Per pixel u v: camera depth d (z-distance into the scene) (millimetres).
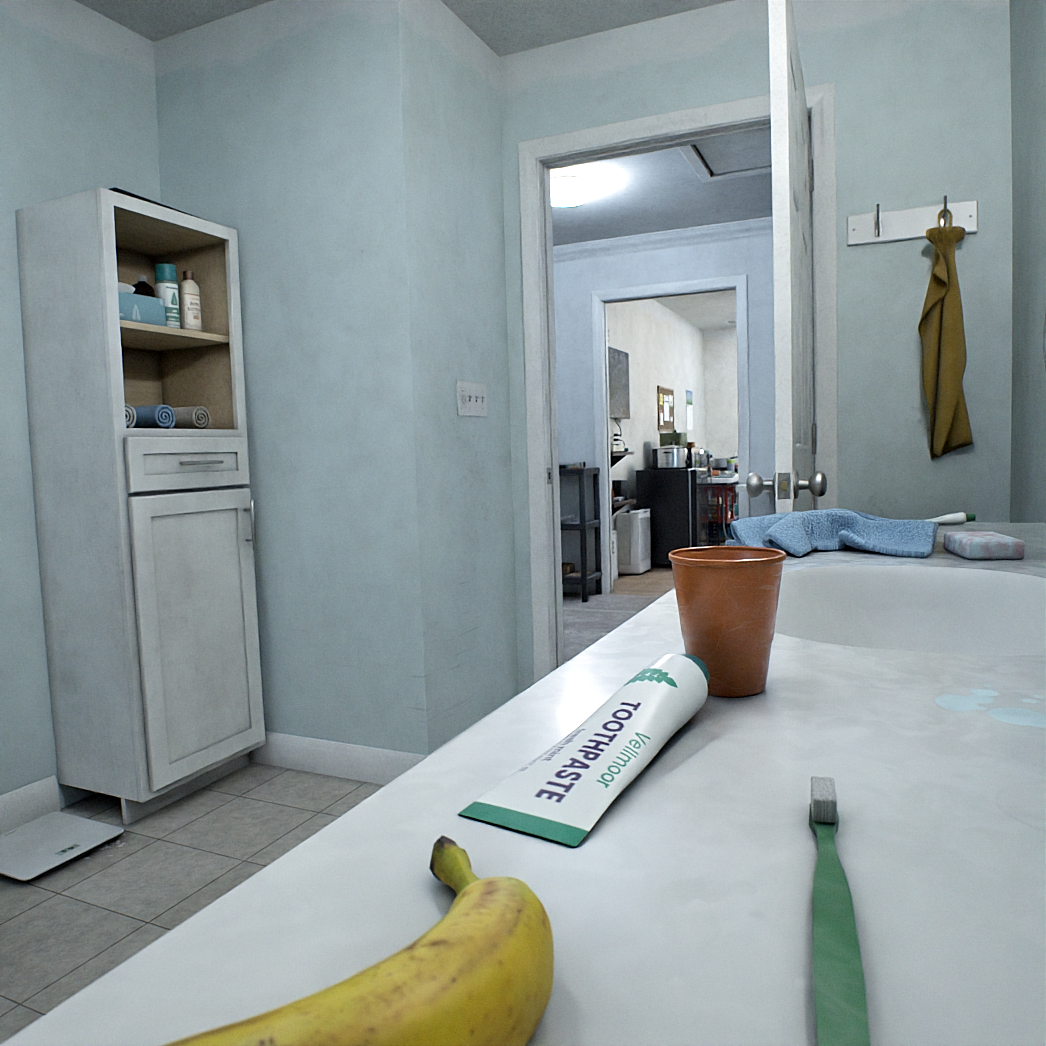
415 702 2450
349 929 267
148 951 256
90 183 2452
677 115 2615
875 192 2411
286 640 2636
